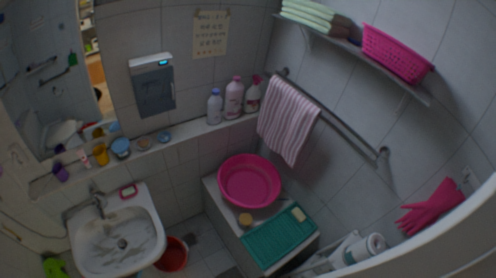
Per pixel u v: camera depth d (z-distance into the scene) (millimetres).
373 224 756
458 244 126
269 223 1105
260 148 1399
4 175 385
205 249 1453
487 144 251
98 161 701
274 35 908
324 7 464
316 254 1168
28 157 485
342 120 702
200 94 949
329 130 847
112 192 849
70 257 981
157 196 1128
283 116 853
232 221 1100
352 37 585
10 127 353
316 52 751
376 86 585
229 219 1106
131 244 812
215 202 1171
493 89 192
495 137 217
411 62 333
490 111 222
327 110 740
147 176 955
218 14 690
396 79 371
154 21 565
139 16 517
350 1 517
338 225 965
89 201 775
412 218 530
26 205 559
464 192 349
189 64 793
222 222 1276
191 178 1218
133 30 540
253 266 1070
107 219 791
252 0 716
